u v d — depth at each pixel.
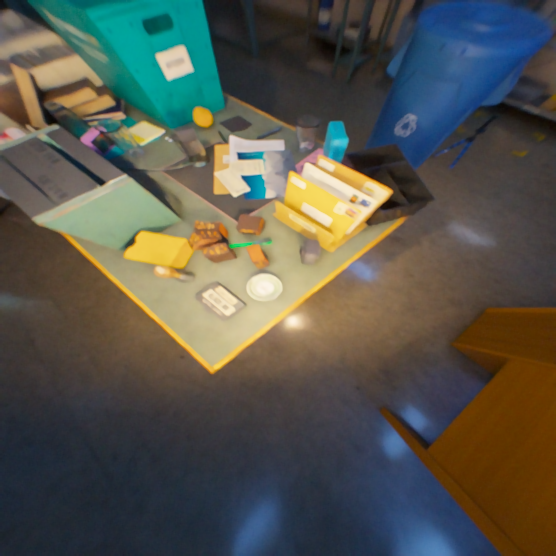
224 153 0.631
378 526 0.879
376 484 0.931
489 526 0.477
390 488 0.926
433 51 0.881
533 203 1.550
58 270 1.314
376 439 0.994
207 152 0.639
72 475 0.935
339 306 1.240
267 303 0.462
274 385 1.078
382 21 2.096
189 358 1.124
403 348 1.152
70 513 0.887
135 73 0.502
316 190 0.402
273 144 0.655
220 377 1.090
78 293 1.258
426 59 0.917
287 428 1.008
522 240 1.426
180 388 1.069
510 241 1.422
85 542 0.854
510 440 0.600
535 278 1.319
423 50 0.907
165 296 0.466
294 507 0.900
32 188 0.360
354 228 0.528
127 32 0.441
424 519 0.889
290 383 1.082
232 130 0.680
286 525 0.878
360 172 0.489
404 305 1.245
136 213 0.435
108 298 1.248
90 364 1.109
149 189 0.584
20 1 2.266
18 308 1.221
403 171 0.523
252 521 0.882
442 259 1.365
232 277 0.485
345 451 0.975
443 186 1.607
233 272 0.489
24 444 0.976
